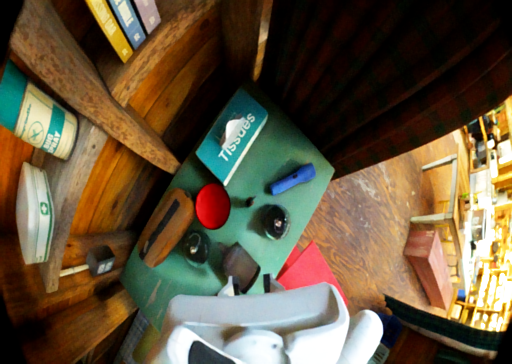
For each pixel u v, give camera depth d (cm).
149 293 50.1
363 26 26.0
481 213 82.4
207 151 51.7
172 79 49.9
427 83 21.1
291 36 43.3
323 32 35.0
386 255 154.9
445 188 187.6
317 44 39.2
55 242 14.7
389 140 41.1
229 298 17.7
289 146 62.7
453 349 44.1
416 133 31.3
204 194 54.4
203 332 13.6
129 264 50.2
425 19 13.6
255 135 56.8
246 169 59.8
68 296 20.0
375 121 41.4
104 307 39.7
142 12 17.0
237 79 74.4
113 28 14.1
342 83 40.1
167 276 52.0
